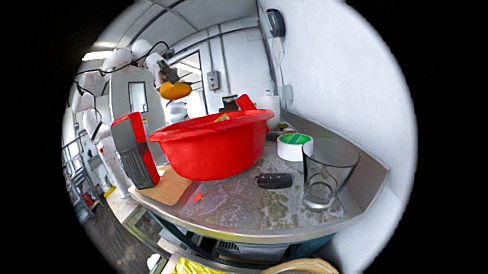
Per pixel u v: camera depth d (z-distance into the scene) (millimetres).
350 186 128
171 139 155
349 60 93
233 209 170
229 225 139
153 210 182
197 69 2642
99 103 996
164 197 199
